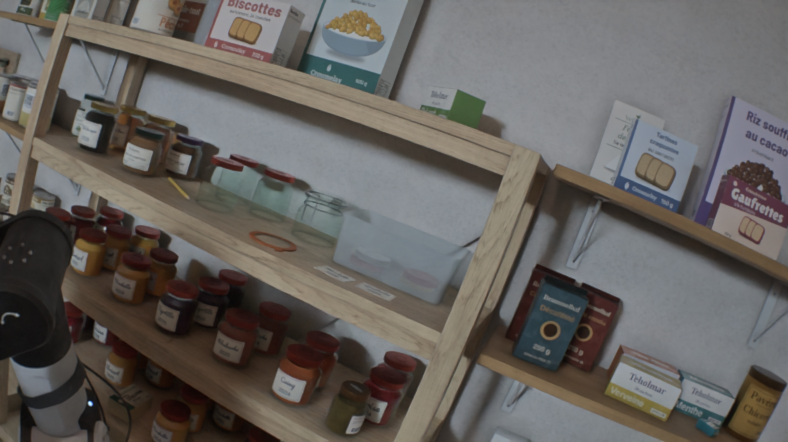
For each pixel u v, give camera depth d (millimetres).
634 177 889
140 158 1150
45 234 580
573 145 1068
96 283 1181
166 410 1104
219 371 1030
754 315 943
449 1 1136
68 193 1571
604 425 1070
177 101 1398
